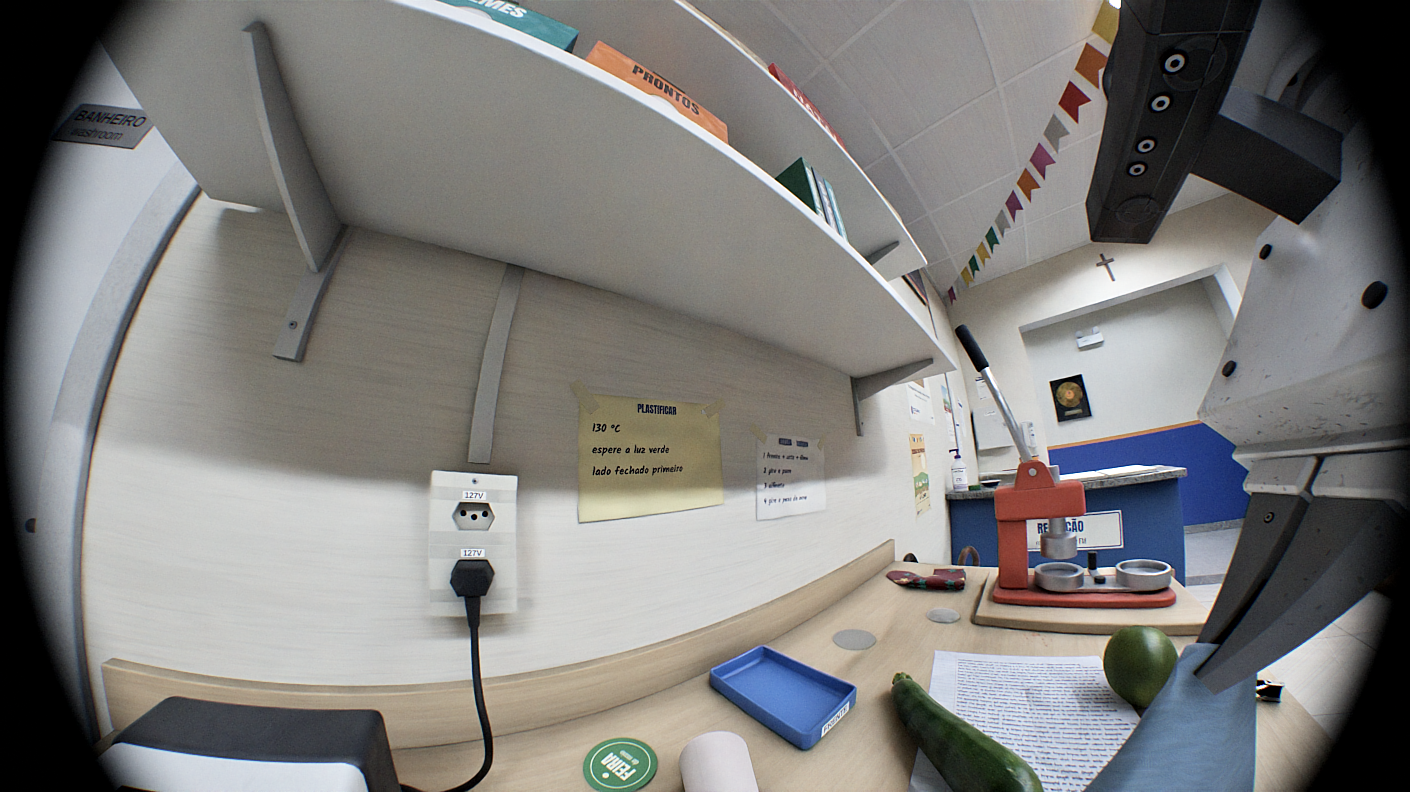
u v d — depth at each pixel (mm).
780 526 476
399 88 96
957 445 1550
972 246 1833
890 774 138
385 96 96
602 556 300
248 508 104
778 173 504
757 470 467
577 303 343
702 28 263
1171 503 482
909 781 127
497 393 260
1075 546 286
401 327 217
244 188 90
